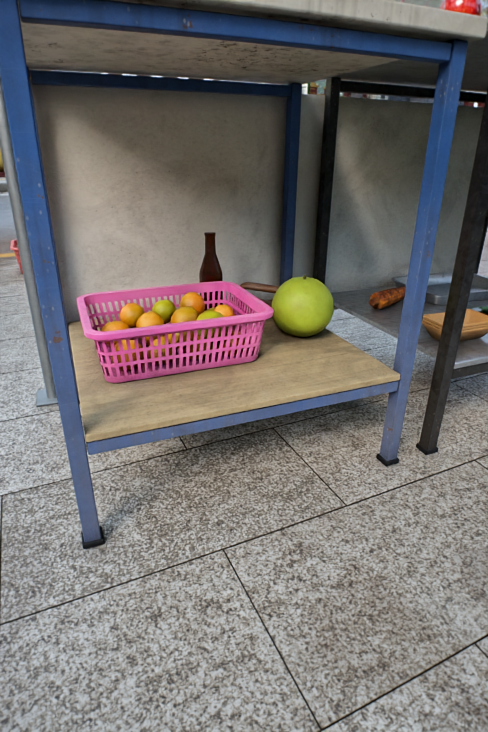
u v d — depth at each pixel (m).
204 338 0.905
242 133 1.145
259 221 1.253
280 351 0.986
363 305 1.293
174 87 1.009
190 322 0.824
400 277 1.454
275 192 1.238
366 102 1.234
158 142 1.081
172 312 0.996
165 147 1.091
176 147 1.100
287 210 1.223
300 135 1.202
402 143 1.323
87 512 0.741
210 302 1.091
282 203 1.258
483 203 0.800
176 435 0.750
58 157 1.016
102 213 1.096
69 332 1.085
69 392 0.651
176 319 0.946
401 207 1.408
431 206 0.760
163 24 0.521
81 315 0.858
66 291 1.135
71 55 0.802
